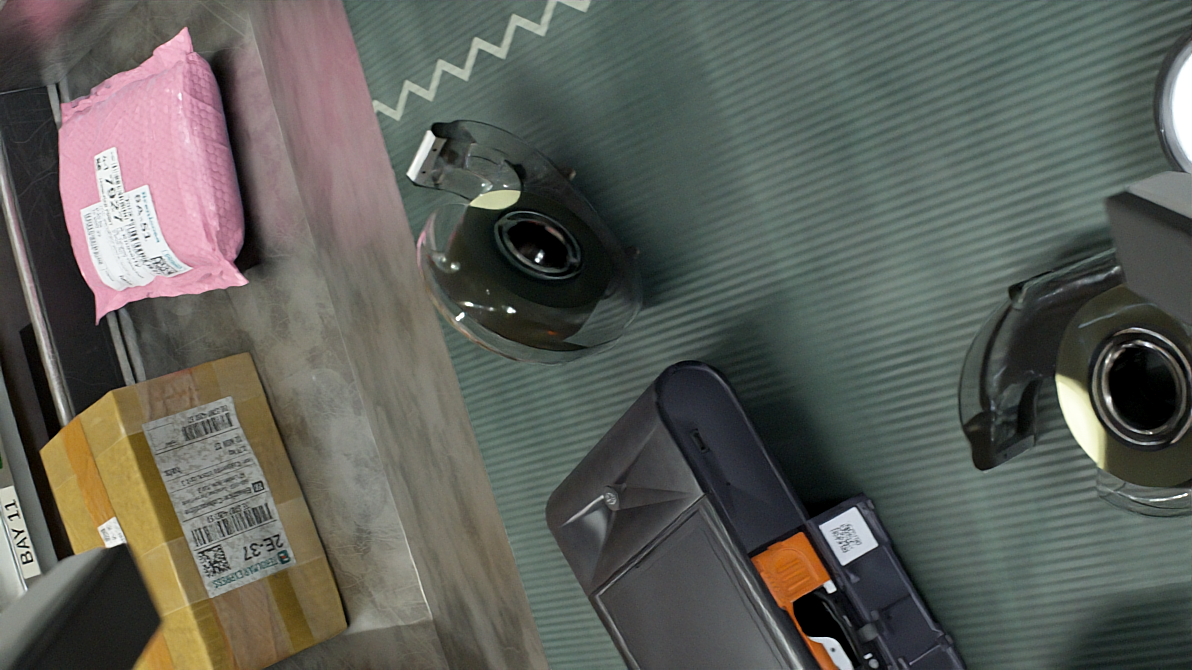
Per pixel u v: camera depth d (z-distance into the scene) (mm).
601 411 581
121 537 1060
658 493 501
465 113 598
